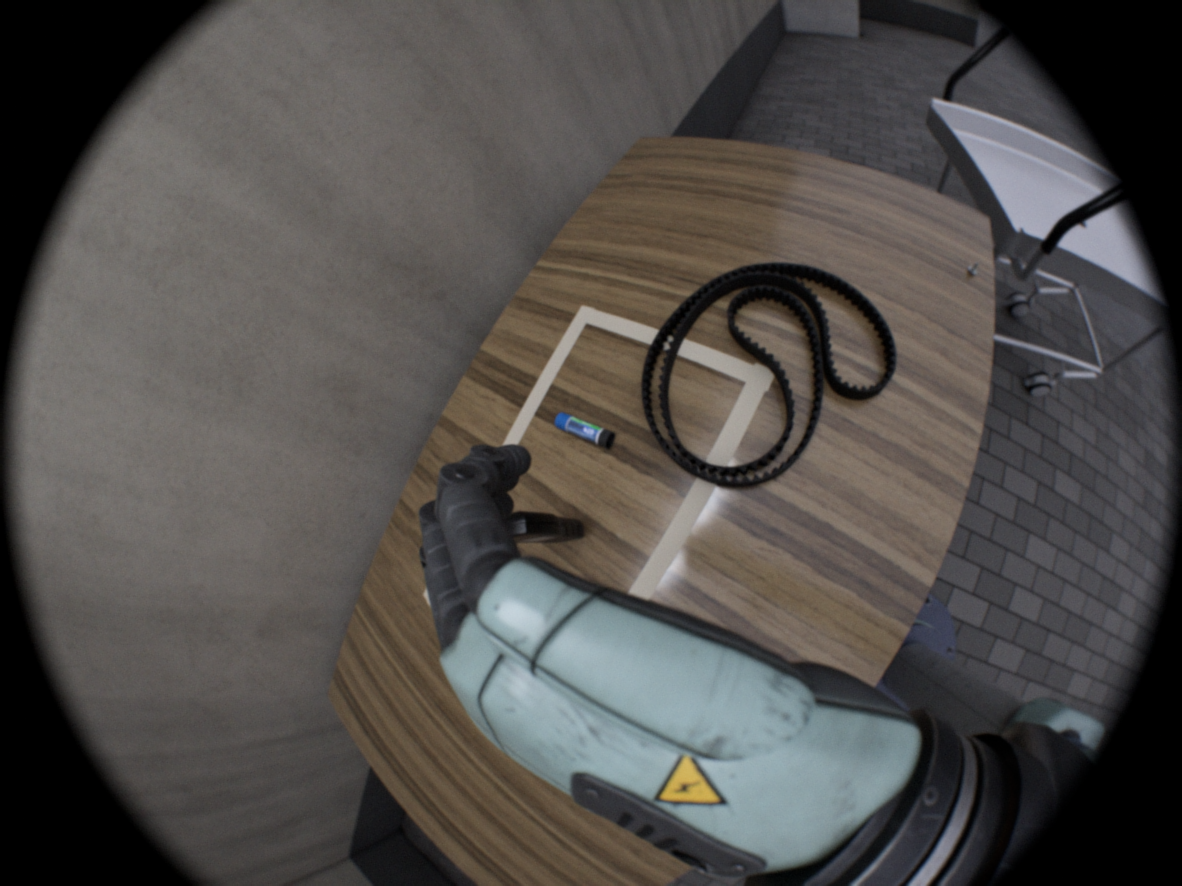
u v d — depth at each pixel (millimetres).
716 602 393
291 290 413
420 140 459
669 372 484
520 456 121
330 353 522
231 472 413
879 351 375
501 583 57
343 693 622
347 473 637
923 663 528
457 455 619
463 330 767
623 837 328
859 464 361
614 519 473
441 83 411
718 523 418
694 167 583
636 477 476
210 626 392
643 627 51
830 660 316
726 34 1019
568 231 665
